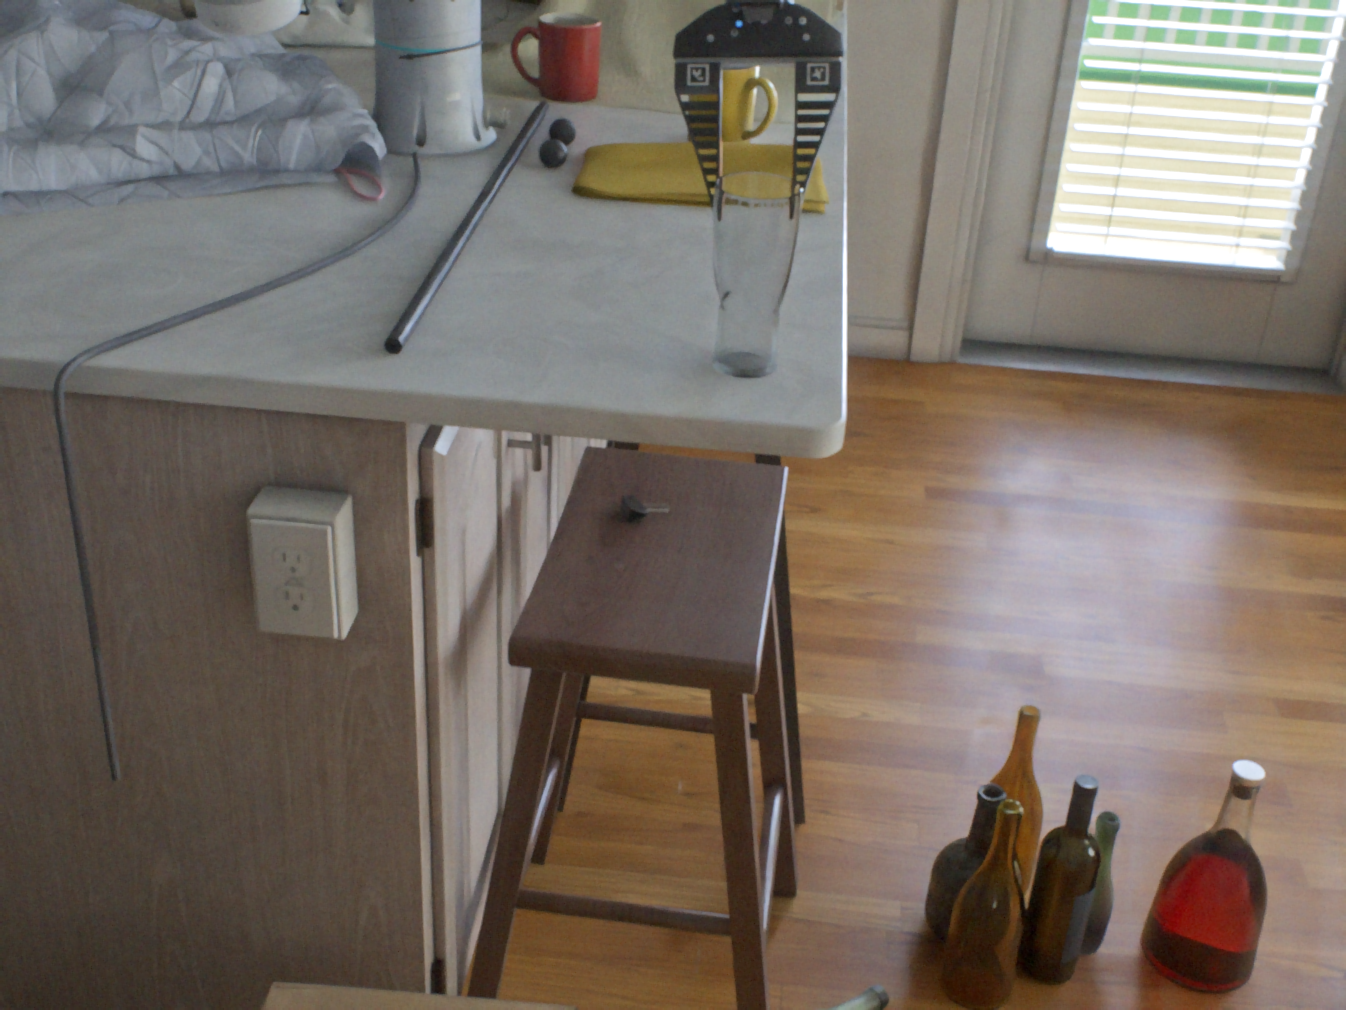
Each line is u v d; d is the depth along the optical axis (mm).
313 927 1652
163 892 1648
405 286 1525
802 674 2577
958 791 2337
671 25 2286
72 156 1699
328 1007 1511
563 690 1981
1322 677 2645
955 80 3373
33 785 1594
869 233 3573
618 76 2245
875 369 3647
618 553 1678
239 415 1364
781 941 2054
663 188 1798
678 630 1544
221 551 1434
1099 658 2661
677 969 2003
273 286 1496
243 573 1444
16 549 1455
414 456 1394
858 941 2061
